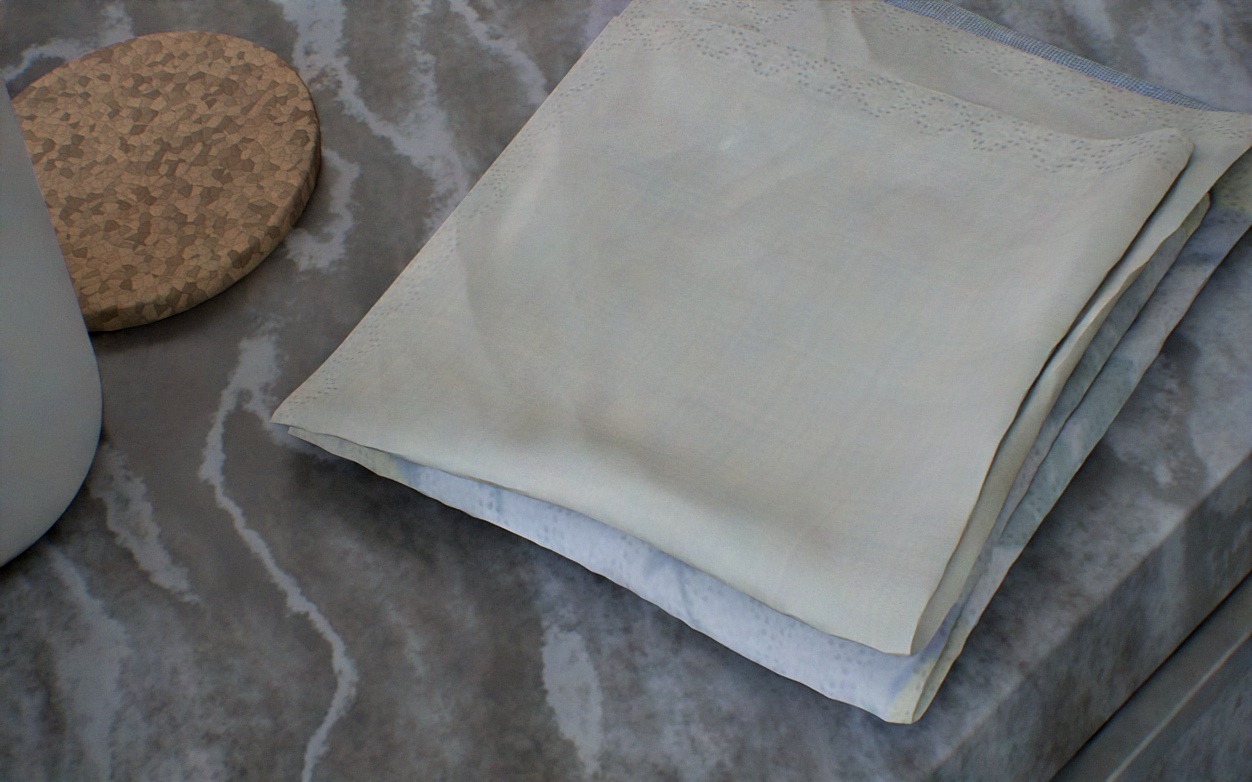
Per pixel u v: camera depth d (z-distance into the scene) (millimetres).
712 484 568
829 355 603
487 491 593
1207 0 696
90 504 622
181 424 637
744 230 636
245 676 579
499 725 560
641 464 573
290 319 658
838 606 540
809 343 606
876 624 535
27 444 597
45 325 598
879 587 539
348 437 606
